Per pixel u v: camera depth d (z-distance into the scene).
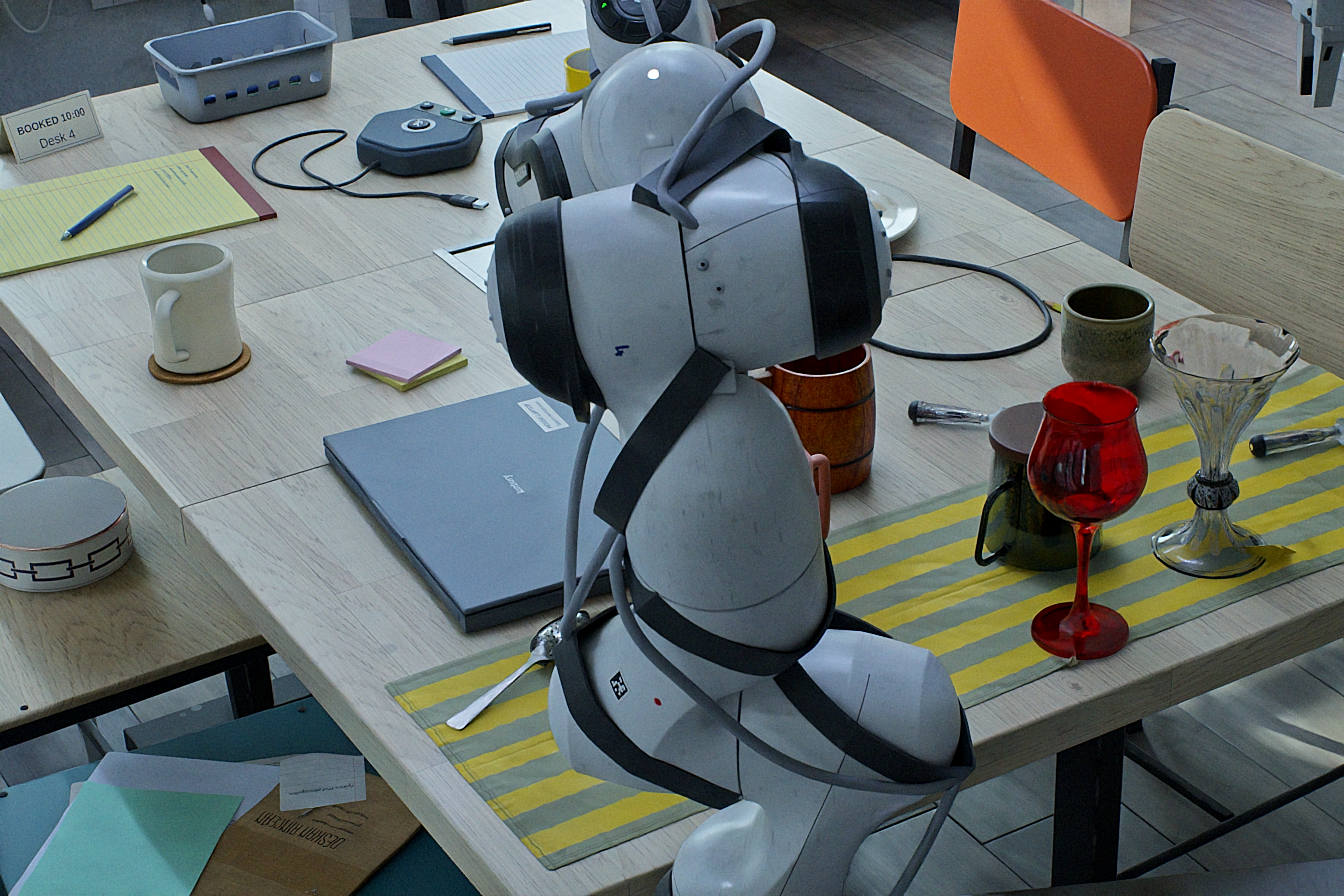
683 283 1.358
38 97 4.763
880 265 1.381
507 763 1.824
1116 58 2.883
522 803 1.782
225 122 2.940
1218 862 2.877
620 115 1.427
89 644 2.524
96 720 3.206
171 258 2.387
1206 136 2.658
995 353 2.347
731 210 1.368
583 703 1.571
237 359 2.395
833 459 2.119
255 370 2.384
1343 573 2.005
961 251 2.556
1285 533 2.059
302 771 2.310
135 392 2.354
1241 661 1.940
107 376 2.385
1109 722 1.890
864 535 2.081
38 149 2.867
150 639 2.528
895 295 2.475
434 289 2.525
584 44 3.106
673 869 1.672
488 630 1.979
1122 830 2.935
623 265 1.360
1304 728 3.095
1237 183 2.634
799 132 2.848
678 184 1.376
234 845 2.224
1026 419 2.019
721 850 1.641
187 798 2.292
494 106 2.937
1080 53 2.947
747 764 1.563
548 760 1.826
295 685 3.196
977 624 1.959
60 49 4.748
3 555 2.603
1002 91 3.108
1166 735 3.092
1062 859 2.362
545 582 1.994
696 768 1.570
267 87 2.953
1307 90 2.067
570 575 1.592
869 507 2.122
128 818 2.265
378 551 2.089
